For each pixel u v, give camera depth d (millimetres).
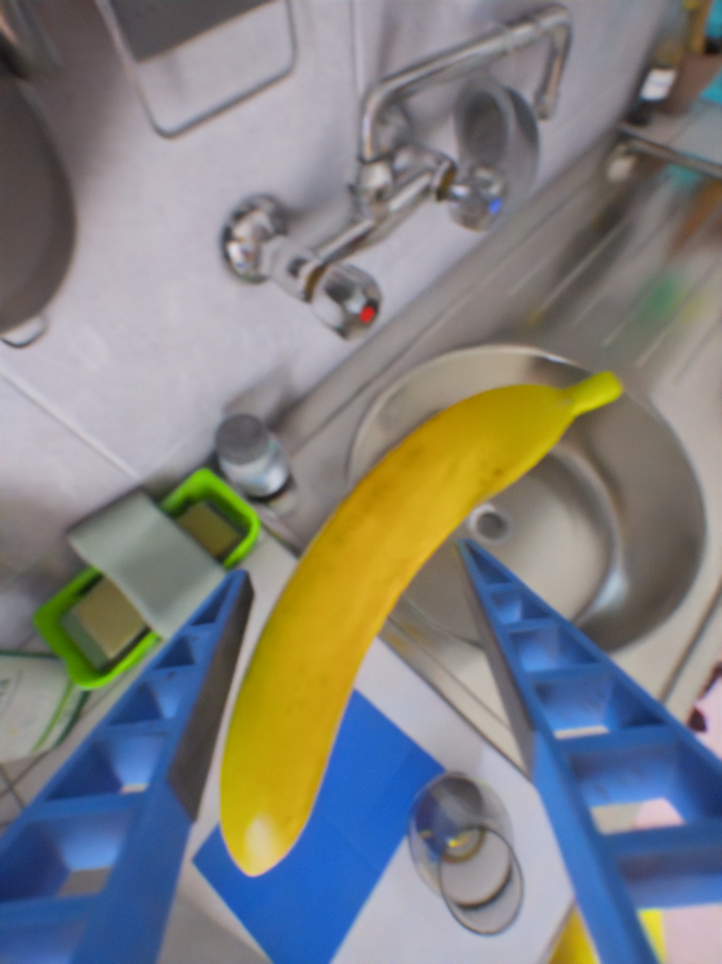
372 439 559
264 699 104
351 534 115
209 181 283
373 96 268
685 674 371
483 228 356
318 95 305
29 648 410
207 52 239
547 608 93
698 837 53
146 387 343
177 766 73
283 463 452
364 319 297
